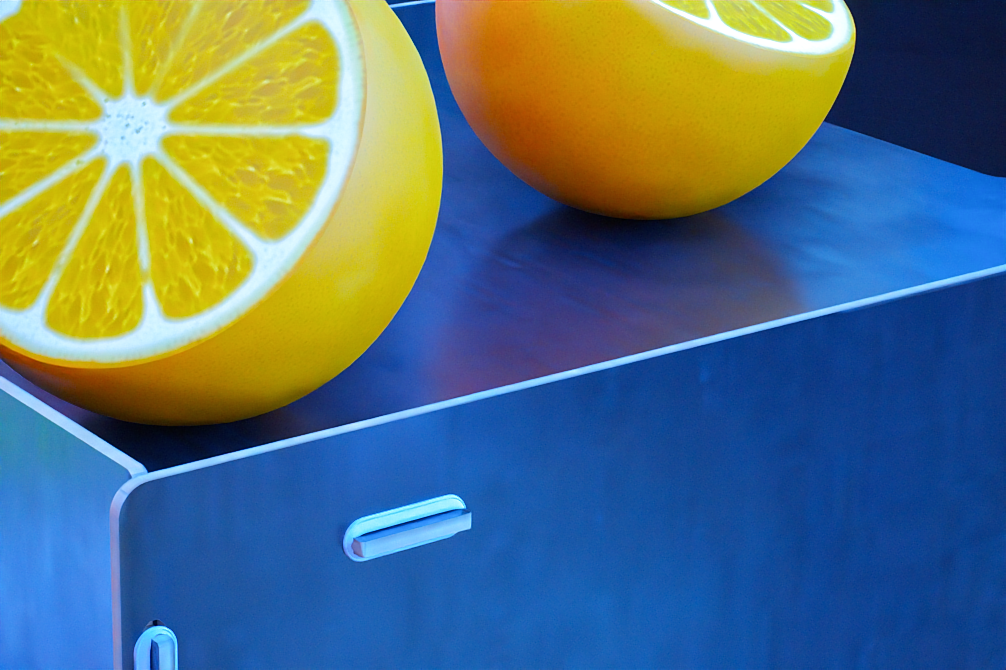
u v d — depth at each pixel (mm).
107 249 513
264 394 519
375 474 497
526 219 675
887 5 2542
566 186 652
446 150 729
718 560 556
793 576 571
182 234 508
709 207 664
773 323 549
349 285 508
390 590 506
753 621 568
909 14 2539
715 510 552
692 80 625
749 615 567
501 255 648
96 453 478
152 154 516
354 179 501
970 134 2556
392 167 508
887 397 573
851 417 568
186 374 506
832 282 636
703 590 556
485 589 521
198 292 503
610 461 531
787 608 573
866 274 642
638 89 625
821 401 561
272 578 489
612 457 531
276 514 486
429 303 615
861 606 587
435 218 532
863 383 567
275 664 495
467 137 741
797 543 569
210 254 505
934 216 685
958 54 2536
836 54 647
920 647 602
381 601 506
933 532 594
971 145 2559
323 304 506
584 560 534
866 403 570
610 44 622
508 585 524
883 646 595
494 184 701
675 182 644
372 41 510
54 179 522
